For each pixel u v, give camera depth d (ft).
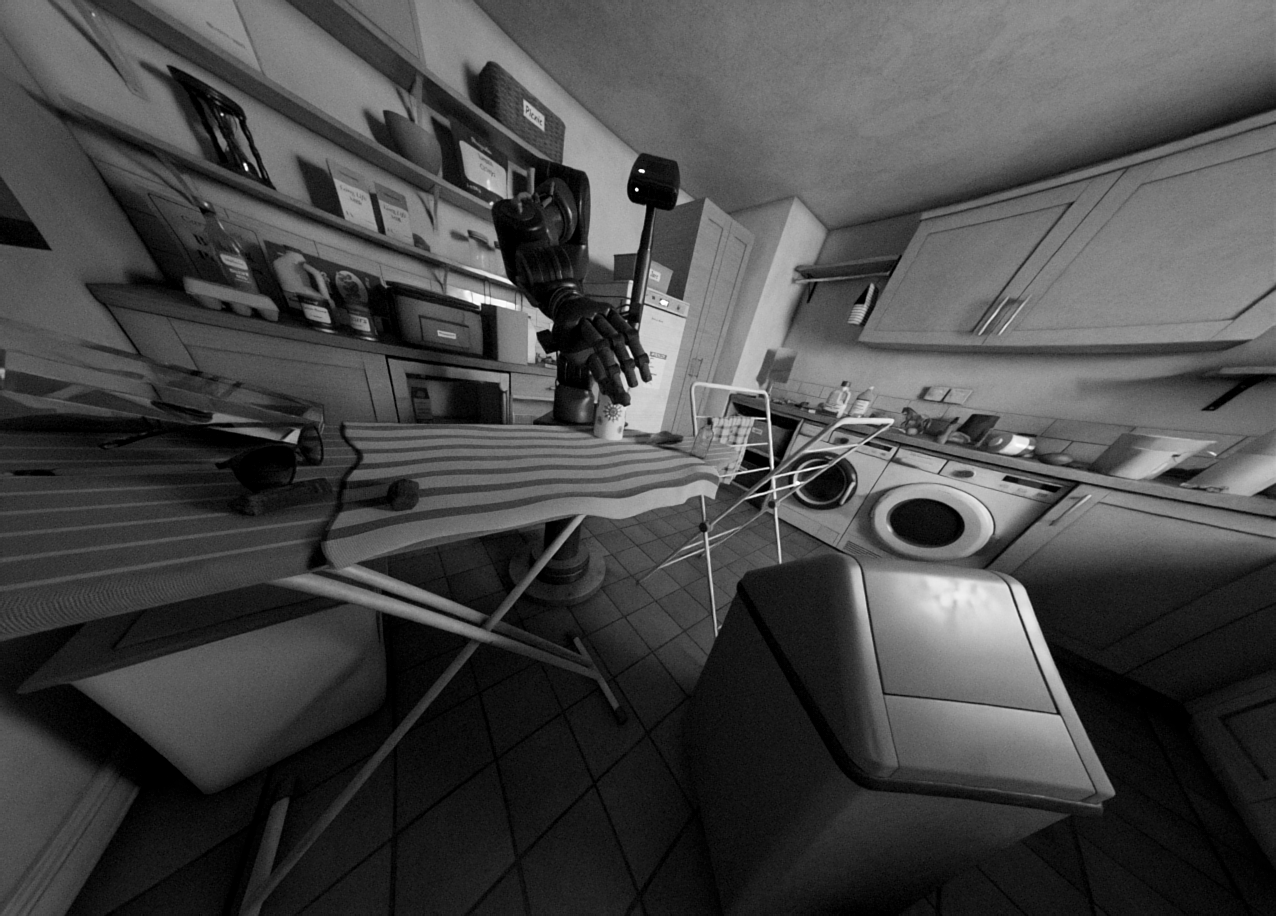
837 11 4.080
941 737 1.484
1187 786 4.271
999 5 4.012
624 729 3.198
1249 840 3.952
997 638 1.676
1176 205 5.069
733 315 8.630
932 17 4.090
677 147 6.400
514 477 1.536
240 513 0.997
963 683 1.574
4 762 2.045
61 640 2.289
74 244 3.302
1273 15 4.331
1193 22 4.292
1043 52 4.417
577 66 5.319
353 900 2.224
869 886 2.062
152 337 3.462
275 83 3.937
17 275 2.716
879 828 1.697
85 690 1.904
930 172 6.156
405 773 2.689
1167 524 4.746
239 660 2.155
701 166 6.787
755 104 5.219
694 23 4.390
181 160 3.983
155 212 4.017
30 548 0.824
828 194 6.997
